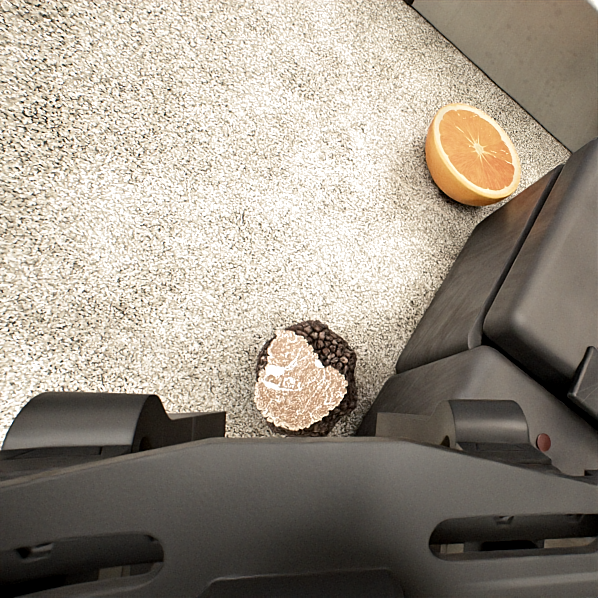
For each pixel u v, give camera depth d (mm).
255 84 338
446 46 425
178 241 296
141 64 307
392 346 347
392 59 396
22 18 288
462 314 285
